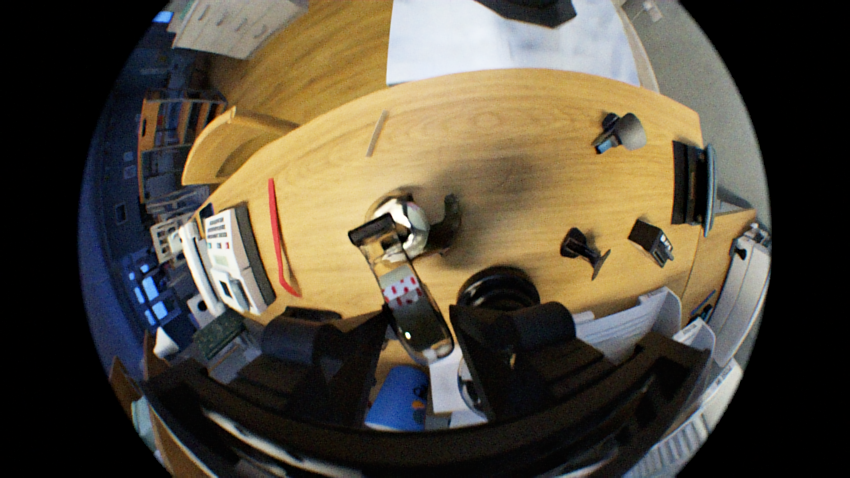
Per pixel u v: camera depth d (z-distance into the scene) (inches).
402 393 8.71
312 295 10.77
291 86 33.51
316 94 33.50
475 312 3.27
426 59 8.69
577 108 4.96
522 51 7.26
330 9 23.85
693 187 3.00
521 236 7.12
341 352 2.11
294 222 9.25
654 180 4.63
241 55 25.99
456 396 7.47
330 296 10.36
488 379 2.53
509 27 6.70
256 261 10.52
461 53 8.16
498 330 2.10
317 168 7.97
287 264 10.46
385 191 7.68
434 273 8.40
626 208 5.55
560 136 5.56
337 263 9.40
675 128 3.08
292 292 10.69
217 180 12.90
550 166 6.03
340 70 30.76
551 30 5.96
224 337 12.20
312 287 10.51
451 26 7.47
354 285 9.61
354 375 2.68
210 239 9.68
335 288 10.03
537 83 5.06
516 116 5.74
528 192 6.54
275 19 20.32
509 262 7.55
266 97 35.51
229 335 12.95
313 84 32.70
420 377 10.12
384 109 6.59
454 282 8.35
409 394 8.74
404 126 6.69
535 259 7.27
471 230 7.47
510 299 6.49
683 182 3.65
